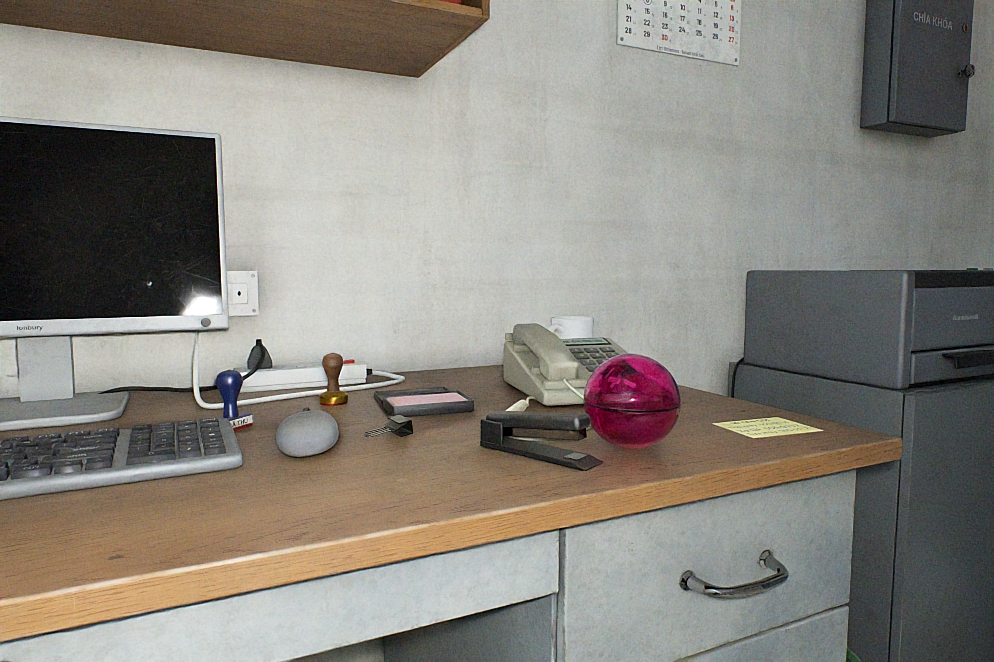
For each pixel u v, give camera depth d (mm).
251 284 1016
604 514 541
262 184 1043
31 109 904
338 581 488
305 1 811
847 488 737
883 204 1706
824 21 1557
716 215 1461
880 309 1154
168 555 421
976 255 1906
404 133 1136
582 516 531
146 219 840
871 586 1180
